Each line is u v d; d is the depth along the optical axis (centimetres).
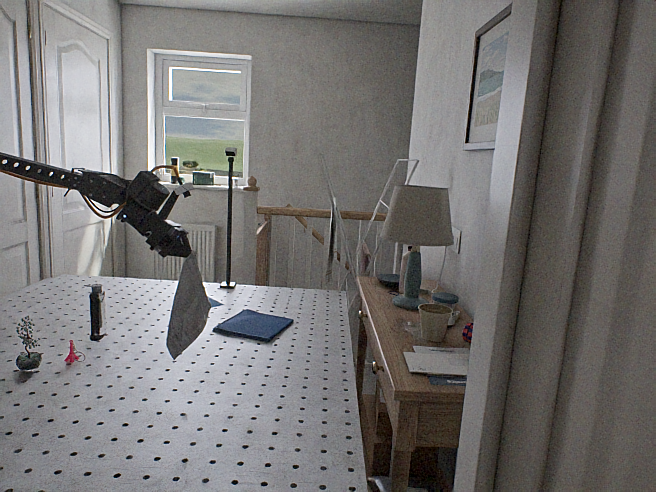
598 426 21.2
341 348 140.2
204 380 115.5
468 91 169.4
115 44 335.8
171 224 101.0
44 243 258.5
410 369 106.3
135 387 110.1
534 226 24.2
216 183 382.2
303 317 165.2
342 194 369.9
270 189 367.8
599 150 20.0
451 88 191.8
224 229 372.6
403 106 358.8
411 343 123.7
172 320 106.0
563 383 21.8
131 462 83.9
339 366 127.9
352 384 118.2
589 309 20.5
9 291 233.4
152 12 342.4
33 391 105.6
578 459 21.7
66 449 86.4
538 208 23.9
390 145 363.9
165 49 347.2
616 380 20.6
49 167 101.9
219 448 89.4
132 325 148.1
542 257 23.2
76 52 284.1
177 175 103.2
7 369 114.9
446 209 146.1
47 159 256.4
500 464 26.8
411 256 154.0
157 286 191.3
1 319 146.4
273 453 88.9
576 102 20.9
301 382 117.6
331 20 346.4
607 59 19.5
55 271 271.9
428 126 228.7
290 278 280.2
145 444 89.3
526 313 24.6
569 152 21.3
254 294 188.6
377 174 367.7
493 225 26.7
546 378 22.2
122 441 89.7
